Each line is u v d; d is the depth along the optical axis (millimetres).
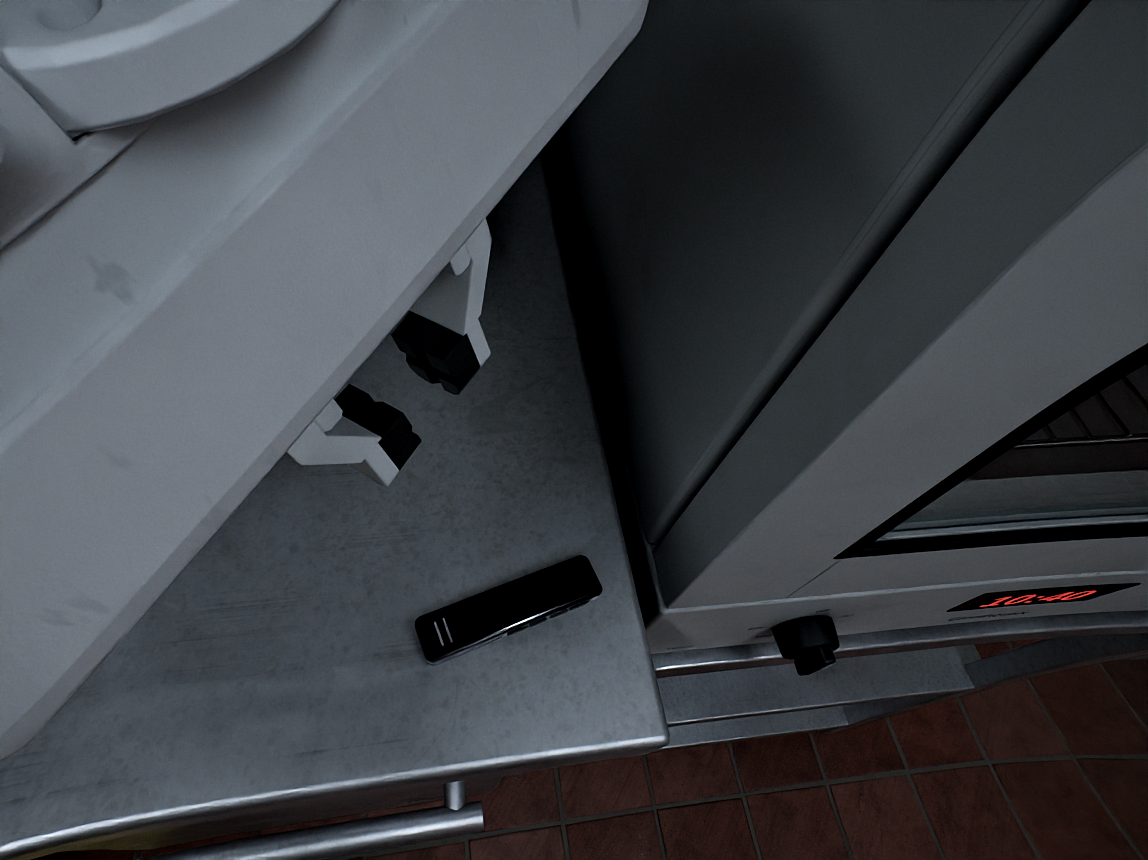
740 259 285
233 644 316
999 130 168
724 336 301
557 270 466
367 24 100
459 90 117
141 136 81
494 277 455
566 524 370
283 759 296
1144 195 152
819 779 1193
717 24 296
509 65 125
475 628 323
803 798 1174
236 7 69
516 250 470
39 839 274
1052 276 171
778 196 255
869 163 207
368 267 116
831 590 406
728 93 289
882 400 212
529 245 475
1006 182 166
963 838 1181
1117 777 1273
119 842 795
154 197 85
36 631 95
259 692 308
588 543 366
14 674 95
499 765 307
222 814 293
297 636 322
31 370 82
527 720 316
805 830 1149
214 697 304
